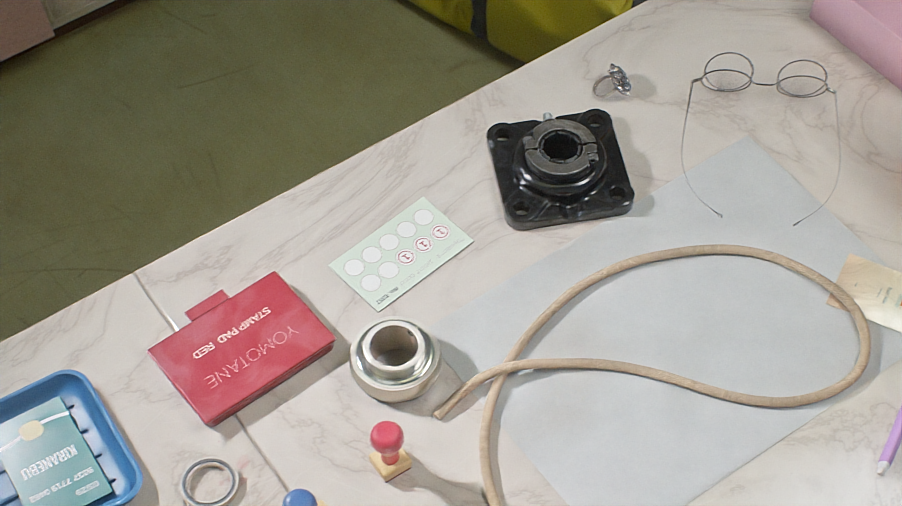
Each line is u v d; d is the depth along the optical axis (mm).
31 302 2117
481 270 1073
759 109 1141
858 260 1068
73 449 999
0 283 2134
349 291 1066
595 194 1087
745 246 1070
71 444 1001
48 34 2243
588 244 1081
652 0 1198
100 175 2227
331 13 2378
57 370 1038
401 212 1097
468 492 986
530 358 1035
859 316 1037
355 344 1013
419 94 2292
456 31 2354
